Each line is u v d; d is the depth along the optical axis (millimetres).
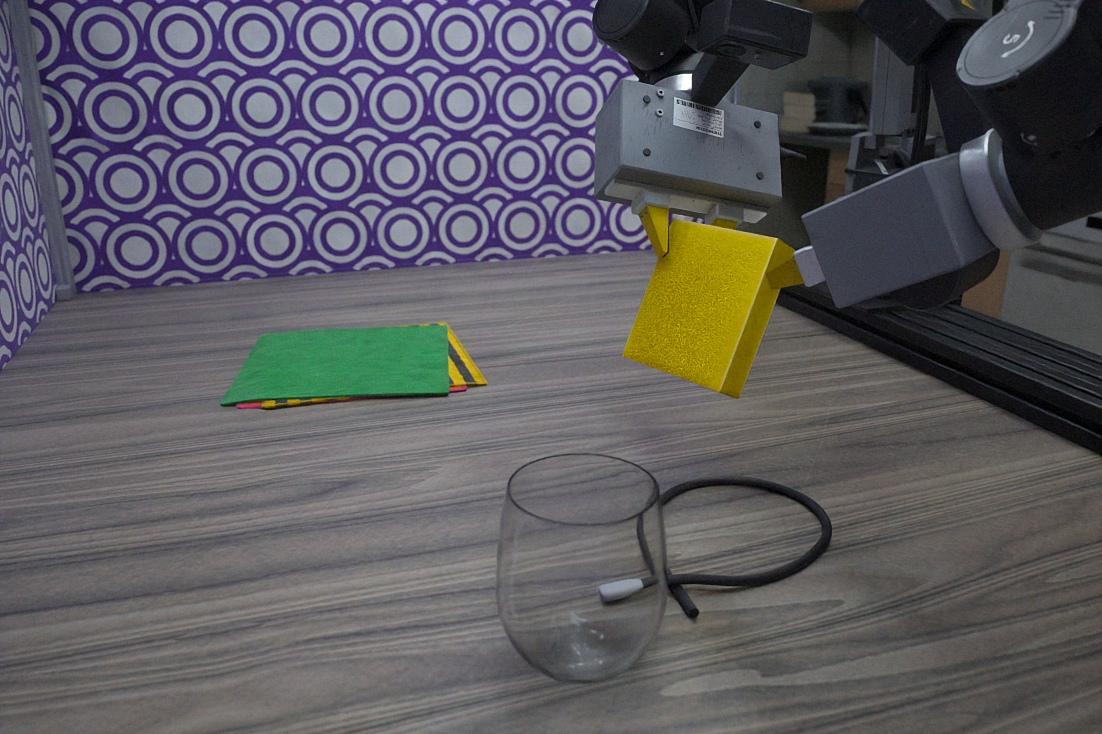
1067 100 385
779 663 450
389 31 1206
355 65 1206
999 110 401
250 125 1187
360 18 1188
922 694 426
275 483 645
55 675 437
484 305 1117
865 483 645
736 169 661
